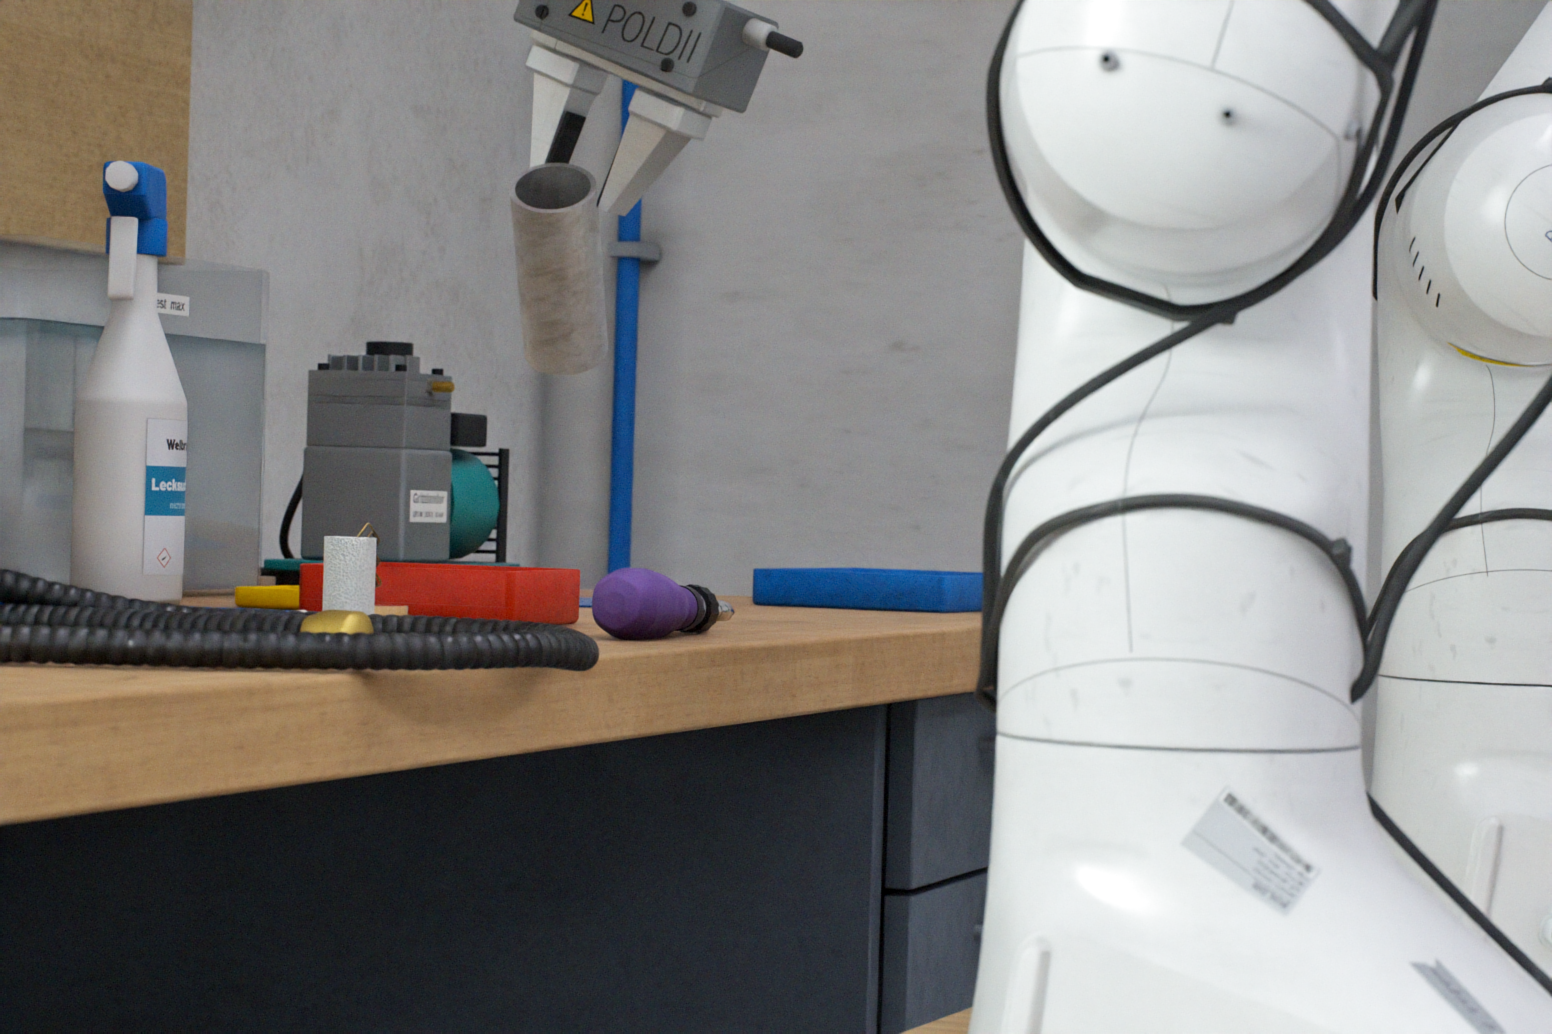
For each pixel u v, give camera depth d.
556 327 1.538
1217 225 0.984
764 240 3.414
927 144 3.360
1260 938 1.019
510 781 2.214
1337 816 1.055
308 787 2.261
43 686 1.205
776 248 3.410
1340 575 1.053
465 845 2.224
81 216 2.628
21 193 2.549
